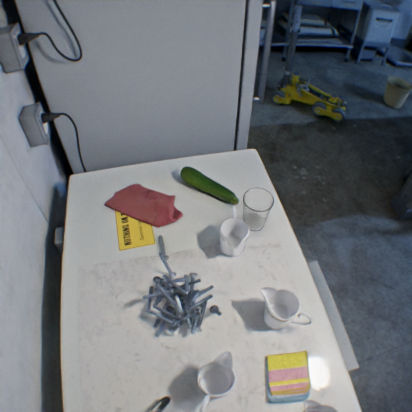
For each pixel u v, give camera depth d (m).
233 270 0.787
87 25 0.763
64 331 0.679
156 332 0.687
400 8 3.541
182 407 0.582
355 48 3.546
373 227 1.920
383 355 1.403
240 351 0.659
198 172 0.932
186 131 1.136
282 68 3.251
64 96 0.918
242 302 0.733
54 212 1.064
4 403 0.492
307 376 0.607
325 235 1.886
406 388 1.279
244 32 0.889
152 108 1.031
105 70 0.886
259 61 3.345
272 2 0.846
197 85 0.996
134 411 0.573
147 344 0.668
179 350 0.661
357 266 1.745
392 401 1.247
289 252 0.820
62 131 1.017
